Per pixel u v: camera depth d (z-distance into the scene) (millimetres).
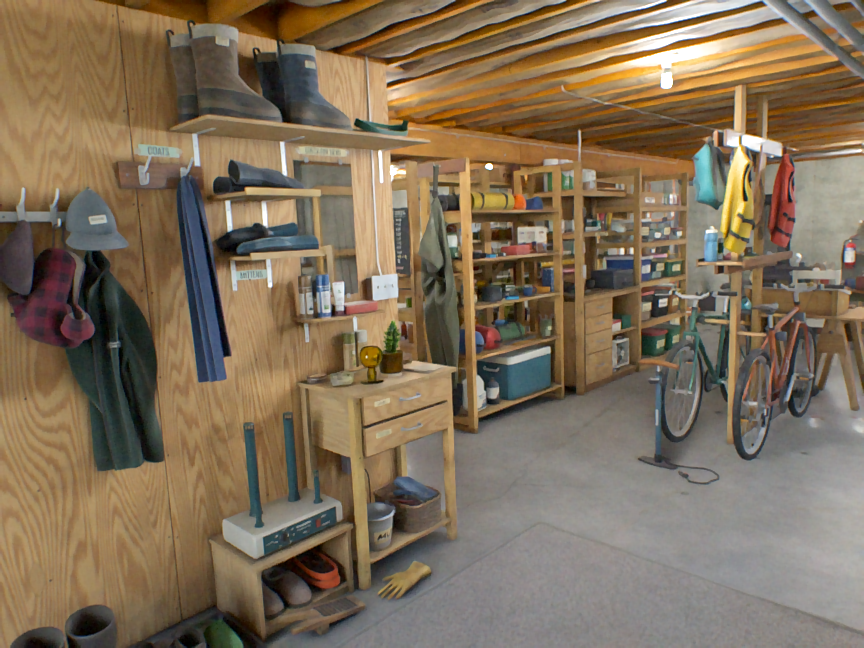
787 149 7492
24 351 1976
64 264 1950
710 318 4338
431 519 2885
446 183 5204
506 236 5771
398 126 2858
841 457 3816
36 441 2017
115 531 2214
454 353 4454
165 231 2273
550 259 5286
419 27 2480
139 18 2160
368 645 2234
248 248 2284
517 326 5290
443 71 3169
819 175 8353
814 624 2247
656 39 2825
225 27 2078
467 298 4436
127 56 2140
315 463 2779
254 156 2510
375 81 2937
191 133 2319
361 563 2583
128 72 2146
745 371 3503
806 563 2658
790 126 5583
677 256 9102
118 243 2021
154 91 2212
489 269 5483
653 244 6306
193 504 2420
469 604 2455
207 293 2212
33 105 1951
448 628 2311
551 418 4851
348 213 2867
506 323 5768
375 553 2667
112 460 2139
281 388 2674
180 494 2379
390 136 2632
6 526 1972
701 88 3894
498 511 3276
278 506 2512
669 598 2439
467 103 4049
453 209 4651
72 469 2100
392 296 3038
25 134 1940
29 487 2011
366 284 2973
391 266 3088
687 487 3475
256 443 2603
